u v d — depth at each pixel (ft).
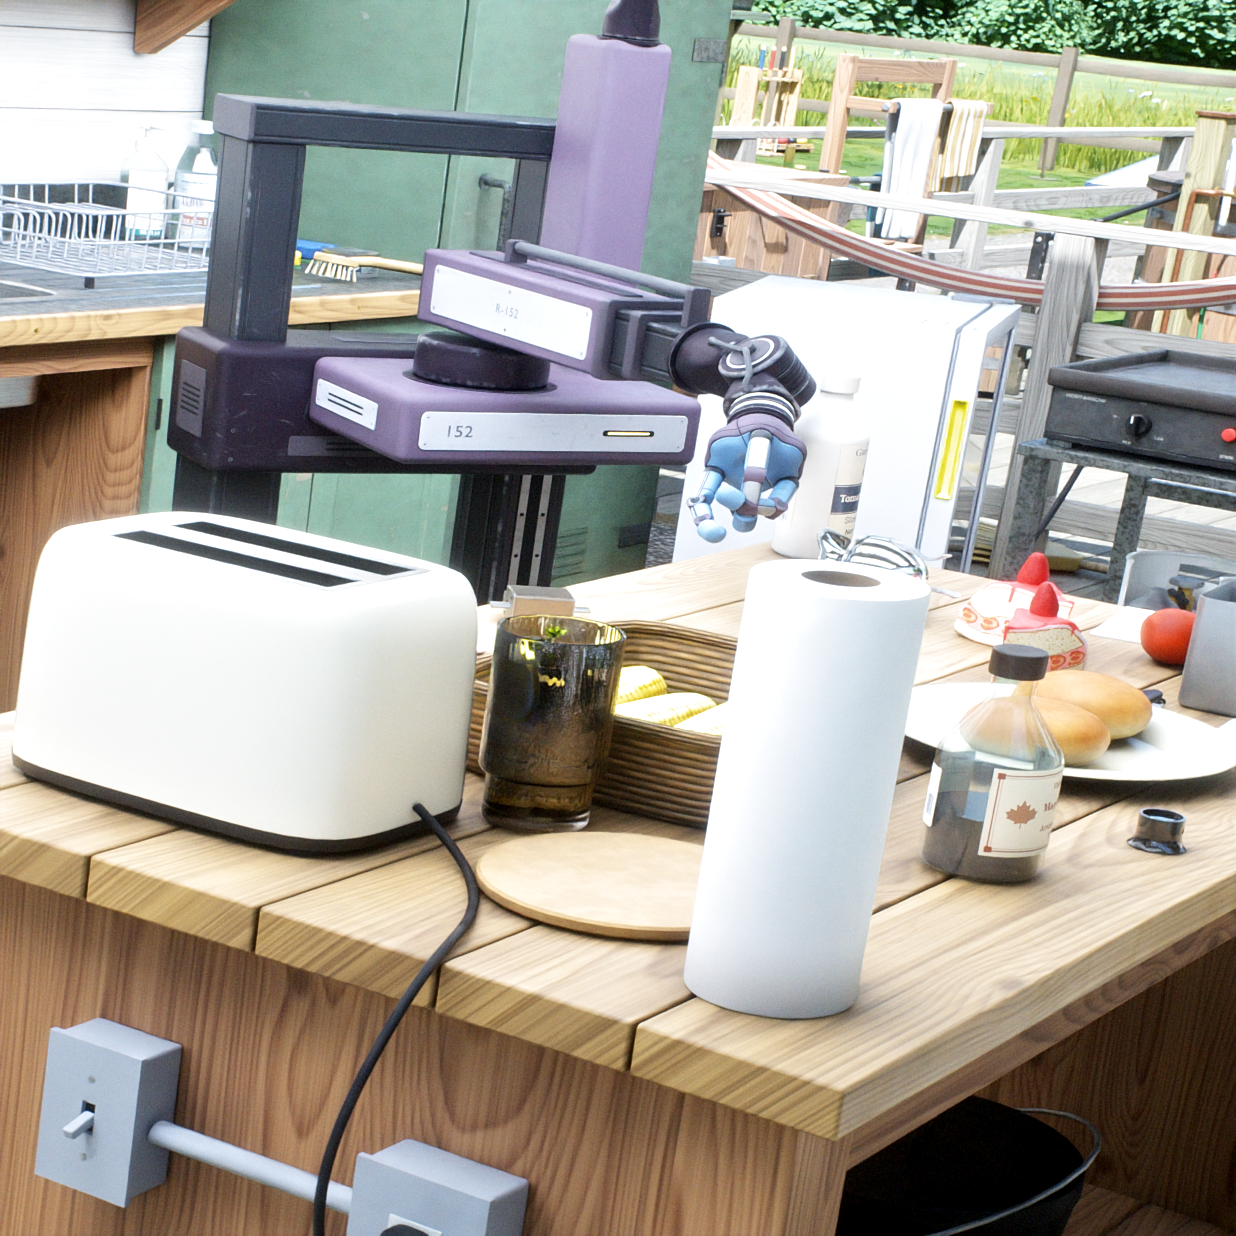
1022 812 5.927
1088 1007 6.258
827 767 4.951
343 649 5.579
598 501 16.792
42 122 14.559
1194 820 6.610
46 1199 6.075
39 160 14.615
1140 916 5.878
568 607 7.835
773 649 4.926
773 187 21.422
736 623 8.113
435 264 10.155
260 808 5.692
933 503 16.038
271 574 5.722
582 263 9.609
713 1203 5.156
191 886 5.486
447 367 10.022
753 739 4.983
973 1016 5.218
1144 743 7.195
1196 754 7.002
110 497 12.946
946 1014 5.207
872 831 5.046
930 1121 8.286
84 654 5.853
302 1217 5.715
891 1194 8.020
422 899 5.533
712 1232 5.169
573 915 5.419
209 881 5.518
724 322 16.037
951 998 5.291
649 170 10.488
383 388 9.941
